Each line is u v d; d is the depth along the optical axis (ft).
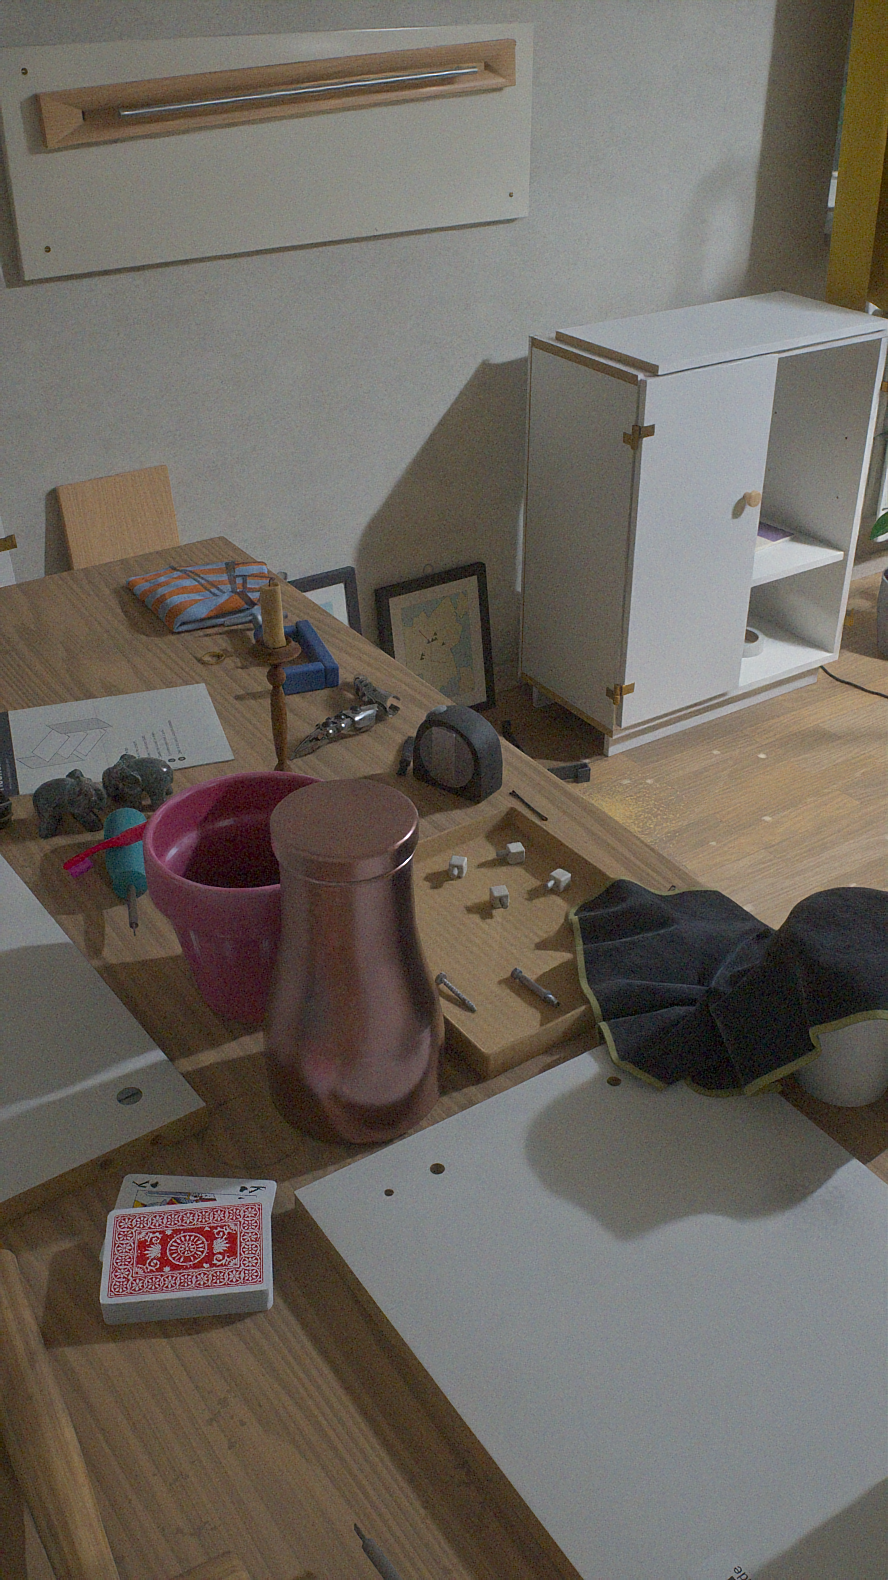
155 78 6.549
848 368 8.720
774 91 8.686
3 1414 2.153
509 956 3.231
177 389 7.400
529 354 8.252
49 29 6.277
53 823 3.648
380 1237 2.490
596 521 8.185
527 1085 2.813
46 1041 2.917
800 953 2.683
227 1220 2.526
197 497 7.747
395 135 7.358
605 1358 2.280
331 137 7.170
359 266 7.664
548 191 8.112
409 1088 2.705
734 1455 2.133
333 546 8.388
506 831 3.665
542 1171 2.621
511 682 9.631
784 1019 2.708
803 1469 2.112
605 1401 2.213
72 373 7.050
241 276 7.315
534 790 3.859
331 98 7.007
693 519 8.138
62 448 7.196
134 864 3.411
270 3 6.766
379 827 2.512
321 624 4.743
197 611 4.663
